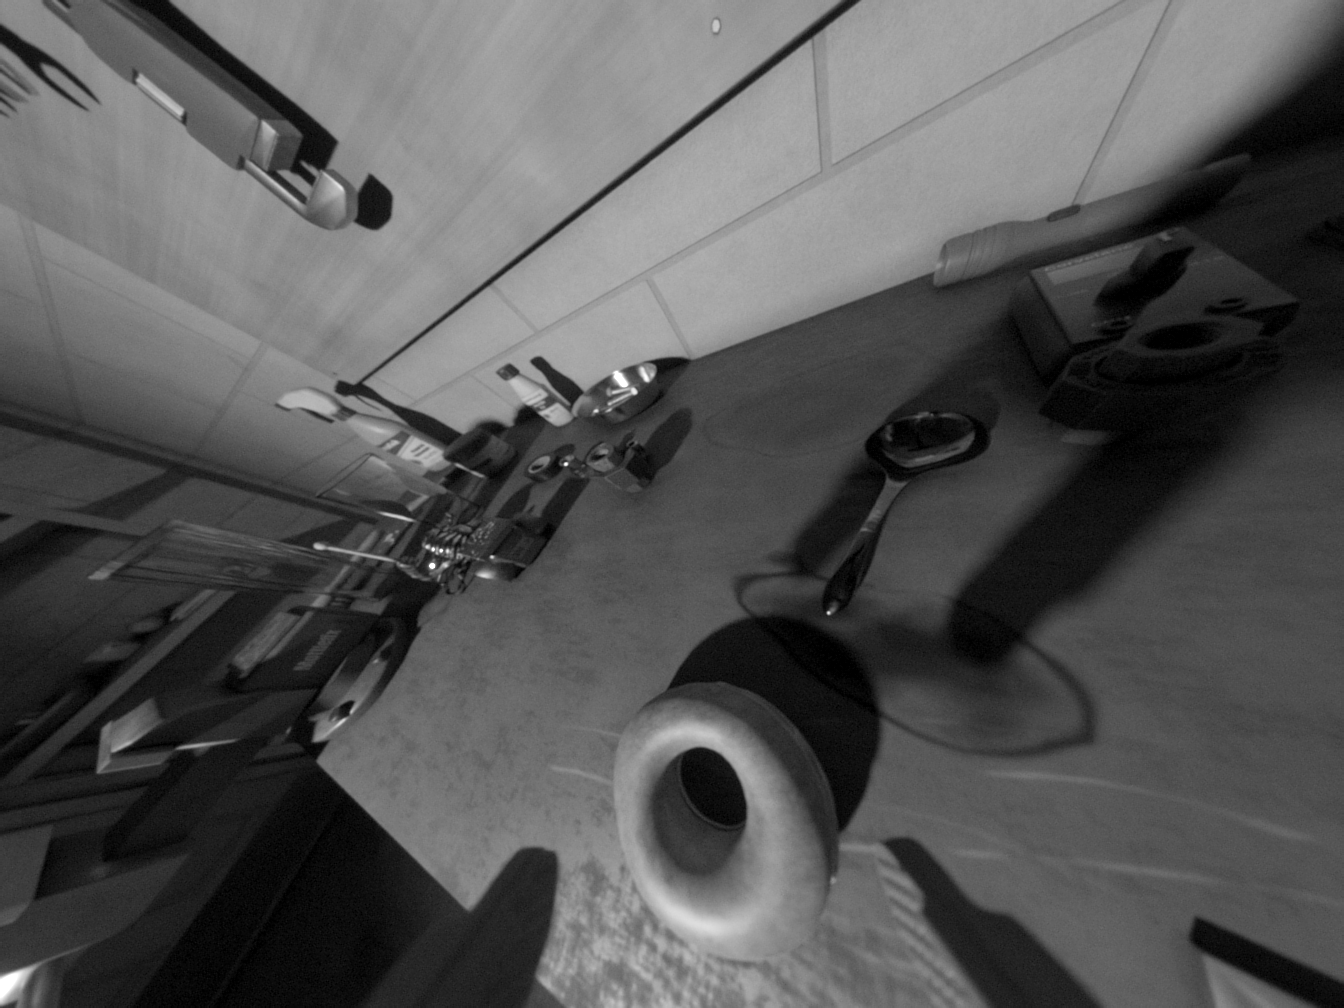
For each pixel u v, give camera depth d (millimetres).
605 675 197
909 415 189
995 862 97
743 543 215
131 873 194
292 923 1026
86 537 893
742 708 127
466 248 341
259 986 946
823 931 103
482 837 169
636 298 387
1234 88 210
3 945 164
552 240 338
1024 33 200
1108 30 196
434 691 257
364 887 996
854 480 207
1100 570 128
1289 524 114
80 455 902
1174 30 194
